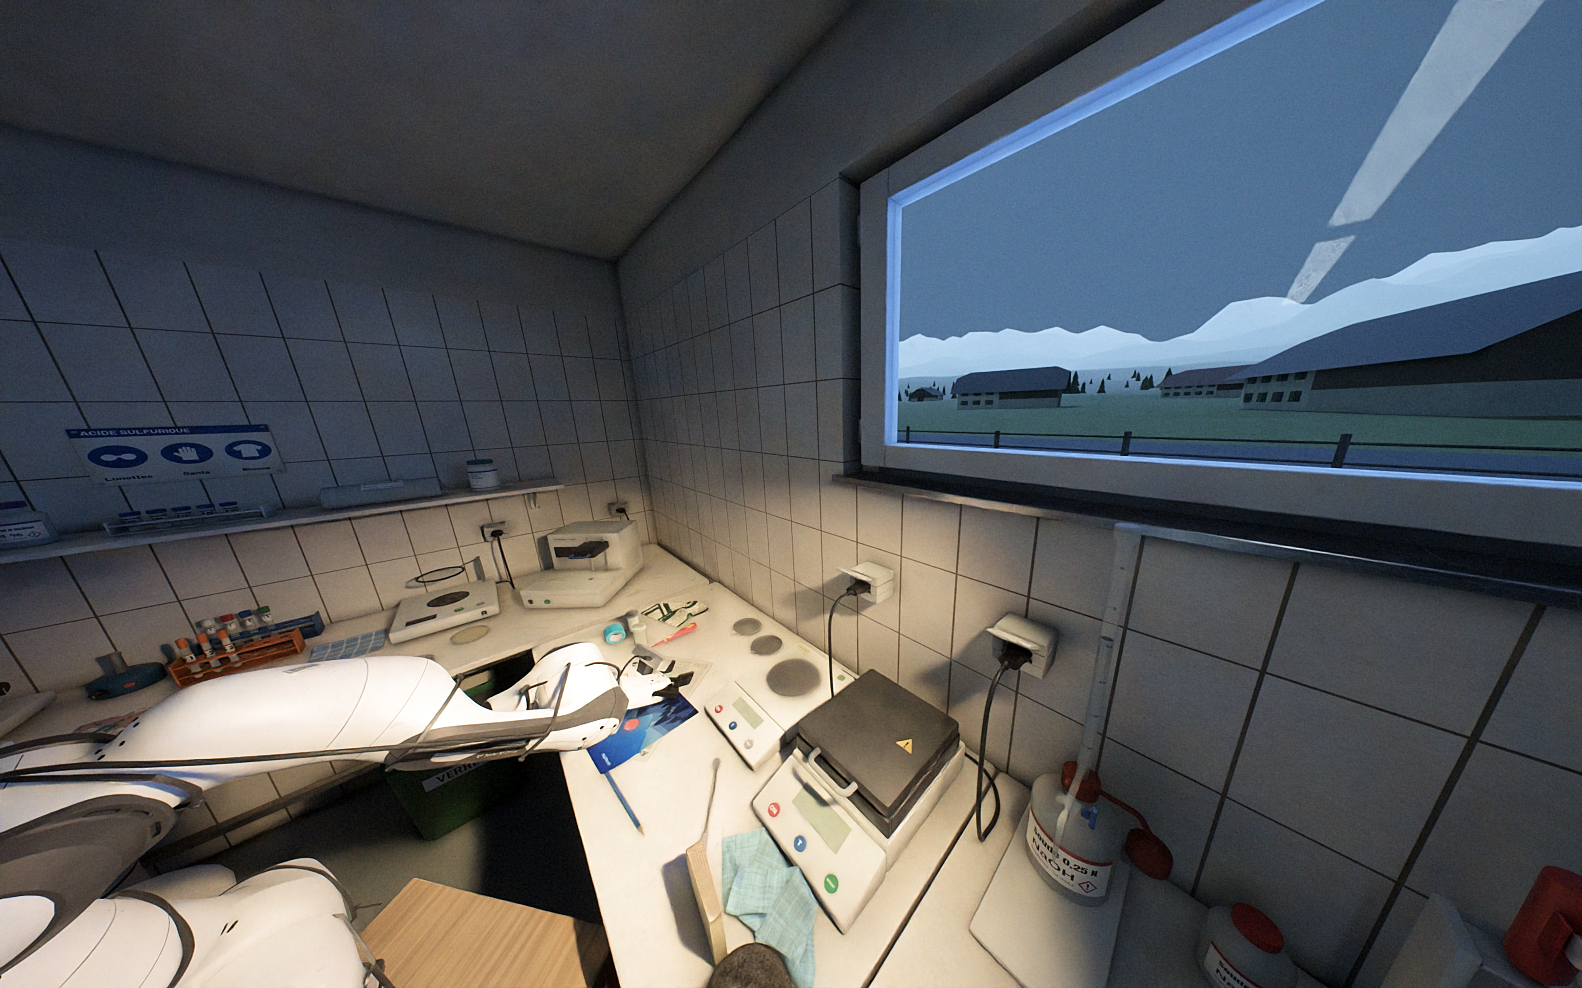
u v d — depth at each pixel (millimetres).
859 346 826
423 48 680
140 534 920
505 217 1261
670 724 813
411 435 1319
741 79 760
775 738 733
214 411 1054
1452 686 337
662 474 1732
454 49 683
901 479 785
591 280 1605
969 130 552
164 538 904
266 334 1091
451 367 1360
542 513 1619
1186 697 478
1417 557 346
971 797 647
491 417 1456
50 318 890
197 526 980
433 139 902
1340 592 372
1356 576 363
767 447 1061
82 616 973
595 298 1625
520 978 515
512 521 1553
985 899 506
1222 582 433
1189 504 490
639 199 1176
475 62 709
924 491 683
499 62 711
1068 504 557
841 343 787
